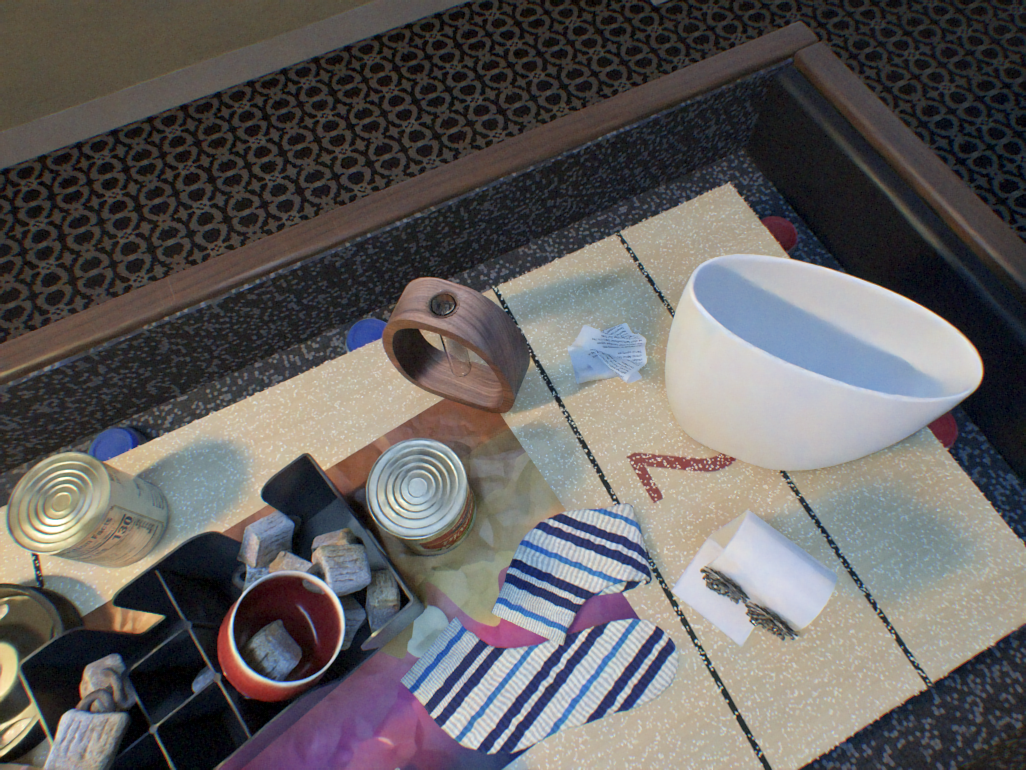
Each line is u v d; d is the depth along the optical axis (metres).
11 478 0.692
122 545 0.530
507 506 0.577
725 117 0.773
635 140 0.726
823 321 0.493
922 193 0.660
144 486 0.559
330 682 0.478
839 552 0.554
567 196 0.756
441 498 0.493
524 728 0.501
